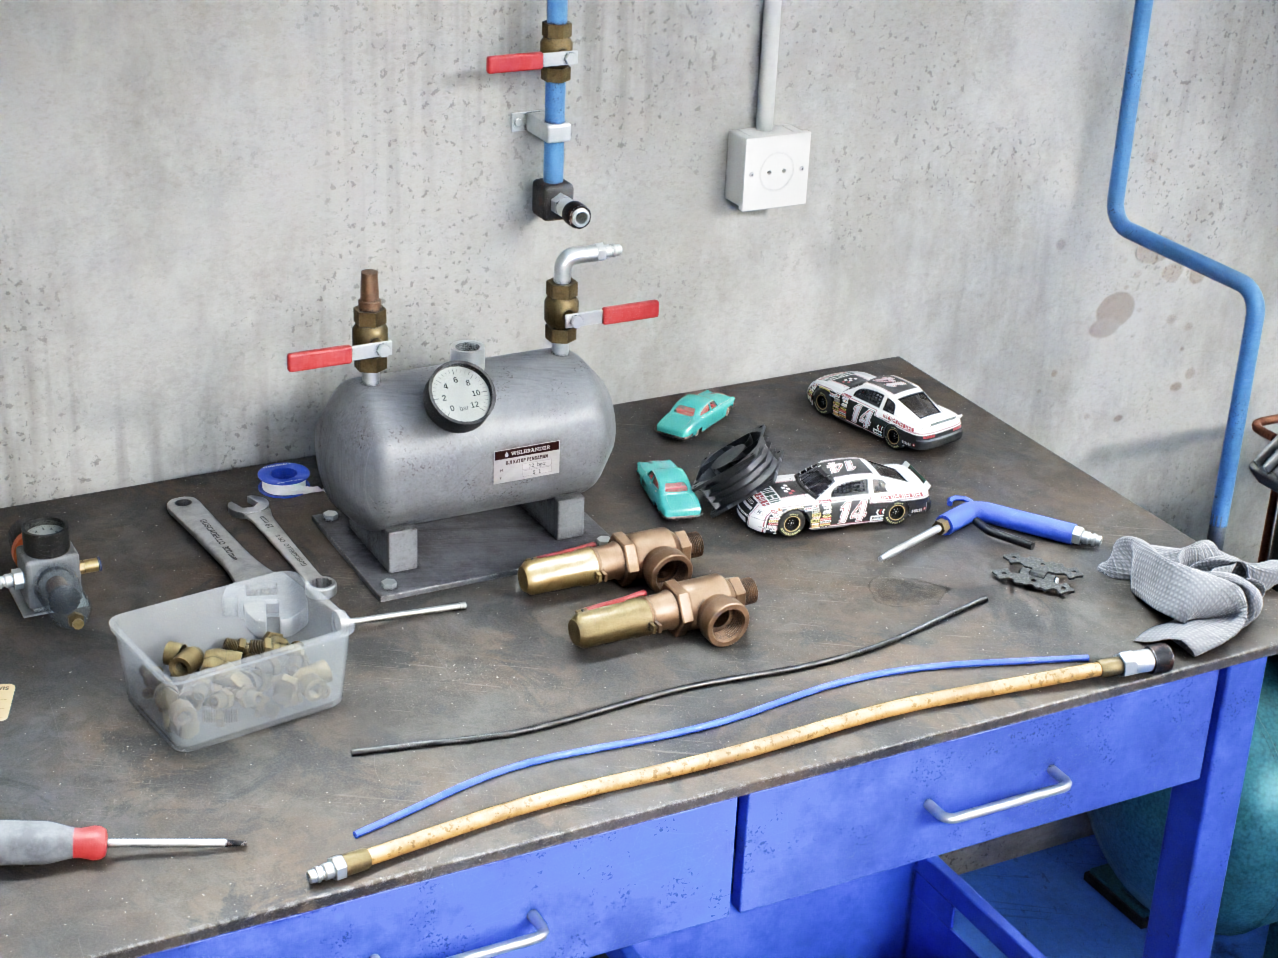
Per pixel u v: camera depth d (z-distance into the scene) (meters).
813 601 2.056
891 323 2.630
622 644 1.966
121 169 2.096
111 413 2.195
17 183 2.054
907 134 2.525
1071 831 3.185
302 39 2.129
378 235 2.255
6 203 2.057
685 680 1.912
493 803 1.725
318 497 2.219
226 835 1.671
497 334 2.372
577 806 1.725
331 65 2.154
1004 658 1.971
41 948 1.537
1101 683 1.937
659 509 2.200
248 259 2.197
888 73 2.477
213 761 1.764
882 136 2.509
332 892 1.610
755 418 2.449
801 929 2.467
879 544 2.172
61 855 1.618
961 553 2.161
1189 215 2.791
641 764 1.785
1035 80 2.582
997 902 3.049
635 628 1.948
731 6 2.343
